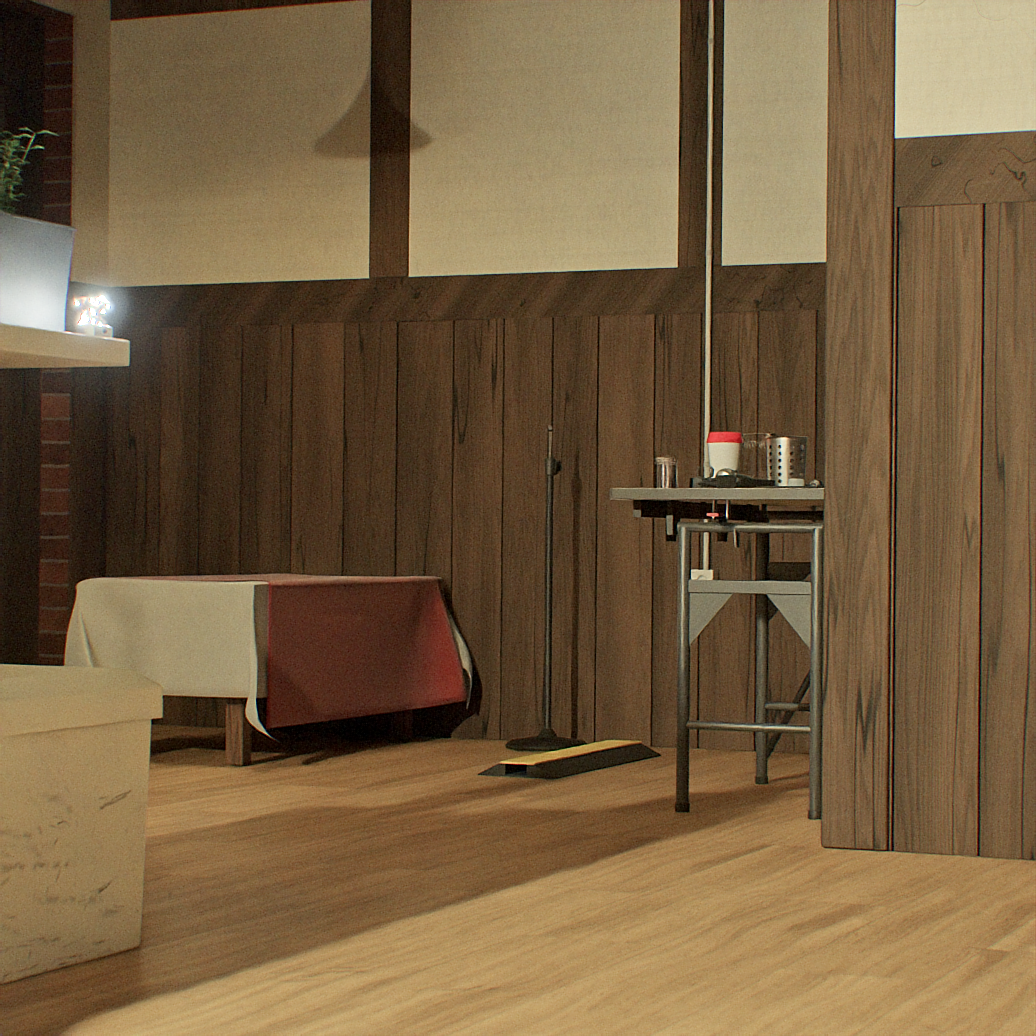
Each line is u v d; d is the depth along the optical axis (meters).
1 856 3.478
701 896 4.419
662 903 4.330
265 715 8.101
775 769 6.869
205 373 8.200
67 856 3.628
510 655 7.763
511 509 7.766
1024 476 4.986
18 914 3.520
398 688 7.508
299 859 4.869
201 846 5.058
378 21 7.958
